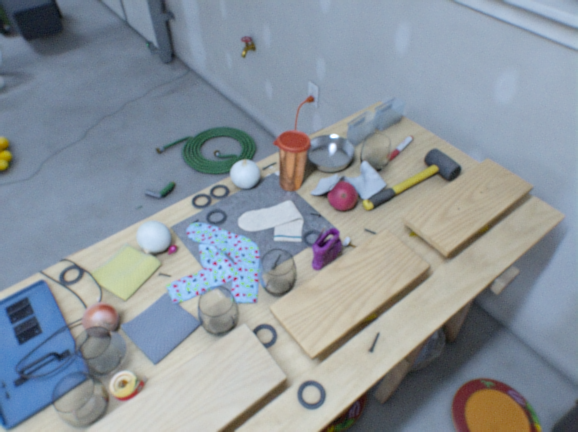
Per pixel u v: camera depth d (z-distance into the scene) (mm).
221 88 2877
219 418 779
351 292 950
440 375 1638
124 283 1029
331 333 886
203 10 2573
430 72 1482
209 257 1078
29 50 3324
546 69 1175
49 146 2556
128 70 3118
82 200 2261
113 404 863
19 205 2241
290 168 1182
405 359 1396
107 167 2430
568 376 1622
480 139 1446
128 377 874
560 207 1330
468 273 1062
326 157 1334
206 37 2706
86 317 921
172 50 3250
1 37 3468
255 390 811
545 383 1615
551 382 1617
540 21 1118
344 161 1321
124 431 766
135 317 985
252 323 978
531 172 1353
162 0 2947
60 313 977
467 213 1101
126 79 3038
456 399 1564
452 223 1079
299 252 1107
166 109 2795
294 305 930
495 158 1434
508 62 1249
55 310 1001
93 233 2113
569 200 1296
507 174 1195
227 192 1245
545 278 1498
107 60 3214
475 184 1170
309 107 2160
